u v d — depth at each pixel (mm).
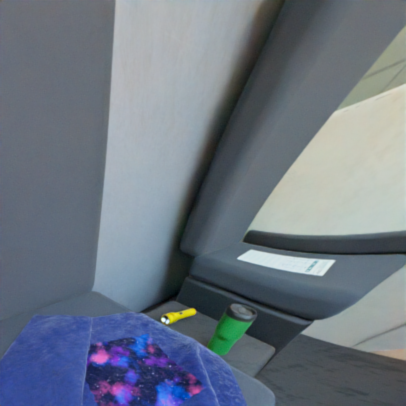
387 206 1173
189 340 485
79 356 403
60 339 440
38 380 377
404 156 1145
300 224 1278
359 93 1525
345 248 1205
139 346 477
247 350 807
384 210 1177
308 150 1227
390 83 1494
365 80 1519
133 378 405
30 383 373
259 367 749
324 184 1219
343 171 1195
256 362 761
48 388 360
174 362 443
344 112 1184
